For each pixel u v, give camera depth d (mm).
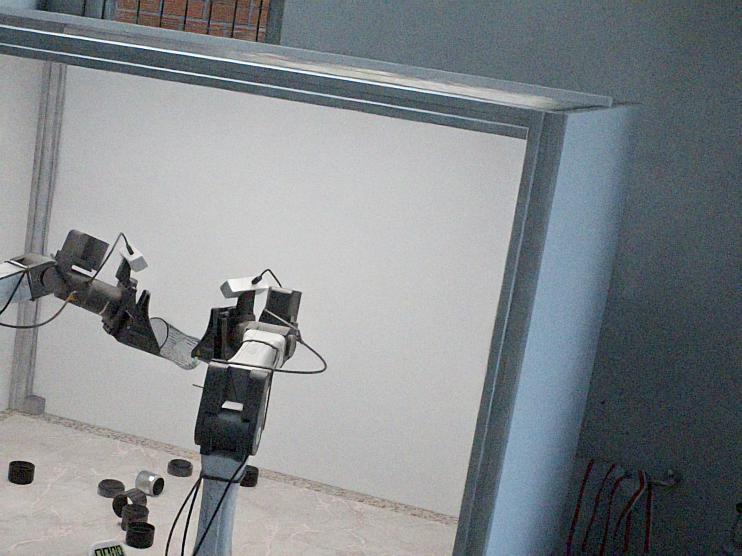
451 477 2977
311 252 3005
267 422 3104
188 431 3175
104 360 3220
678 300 3053
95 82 3116
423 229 2912
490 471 1787
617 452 3152
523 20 3063
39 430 3157
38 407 3260
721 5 2923
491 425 1786
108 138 3127
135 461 3044
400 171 2909
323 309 3016
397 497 3027
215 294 3098
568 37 3038
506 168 2832
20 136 3076
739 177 2969
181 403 3170
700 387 3068
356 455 3044
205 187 3065
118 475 2940
